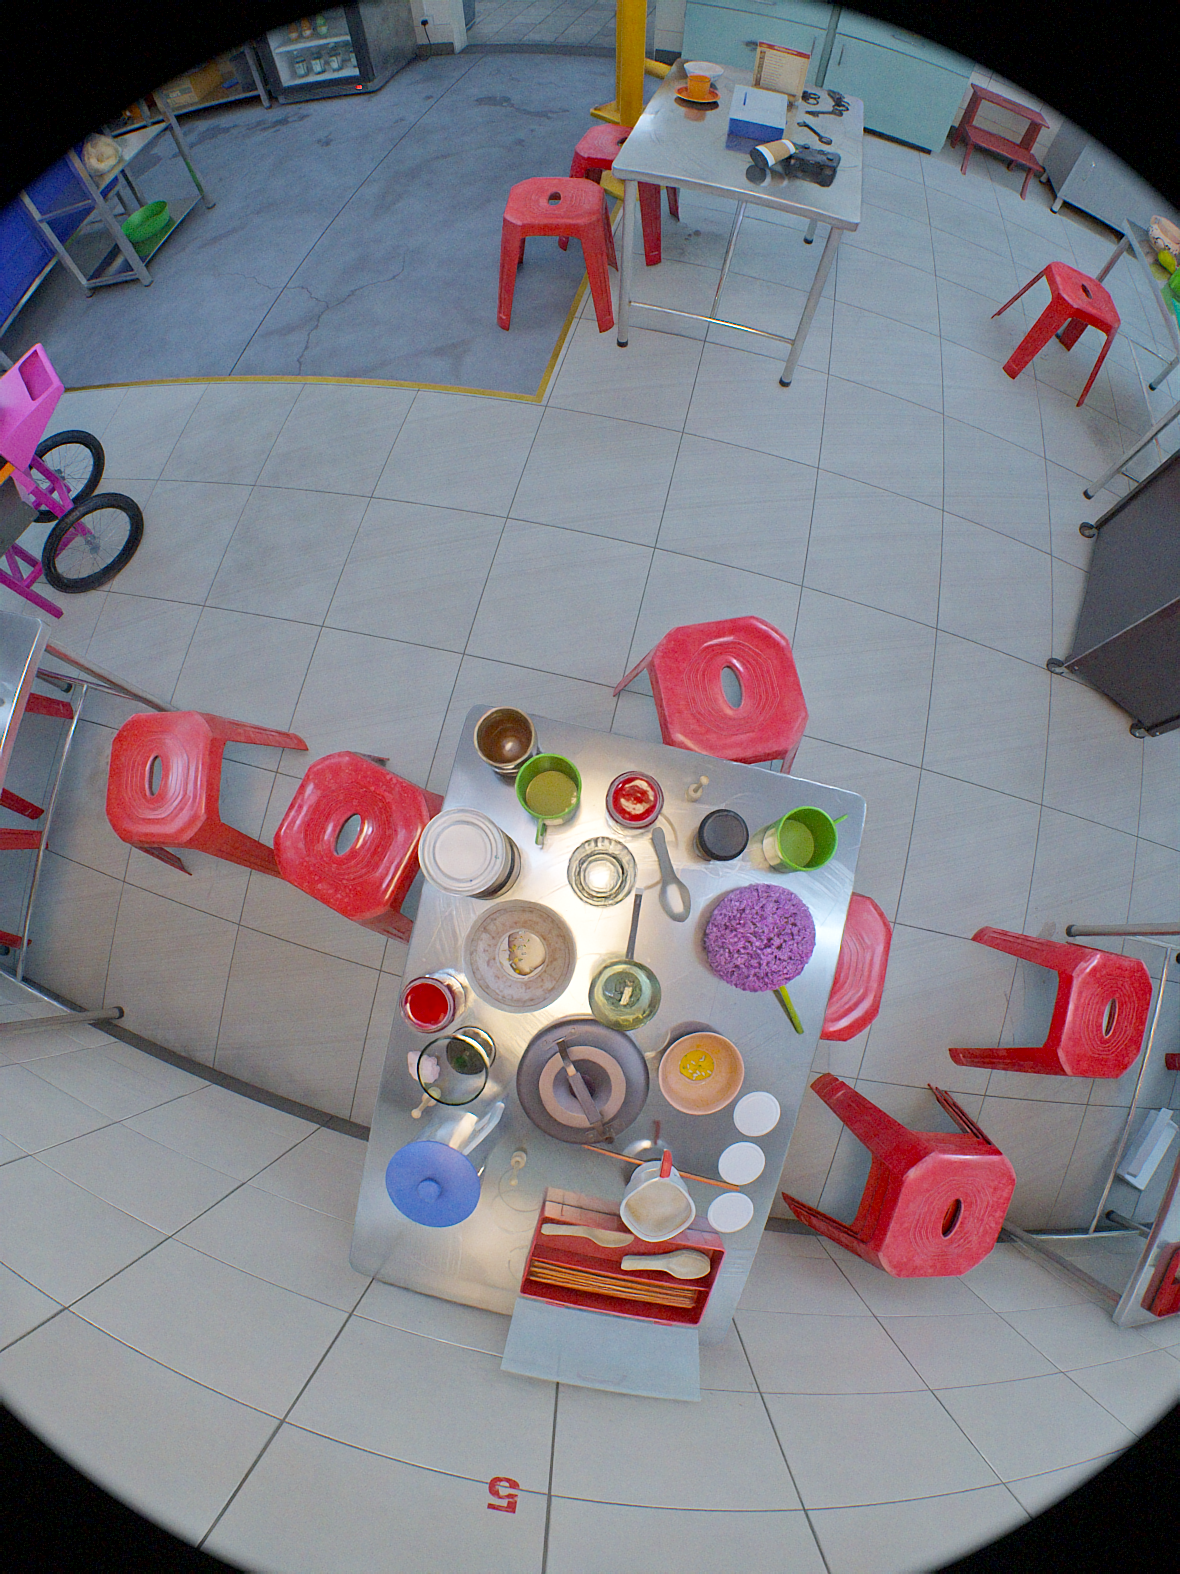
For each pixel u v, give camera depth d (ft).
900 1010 5.786
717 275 6.843
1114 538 5.652
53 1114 3.517
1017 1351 3.073
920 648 6.212
